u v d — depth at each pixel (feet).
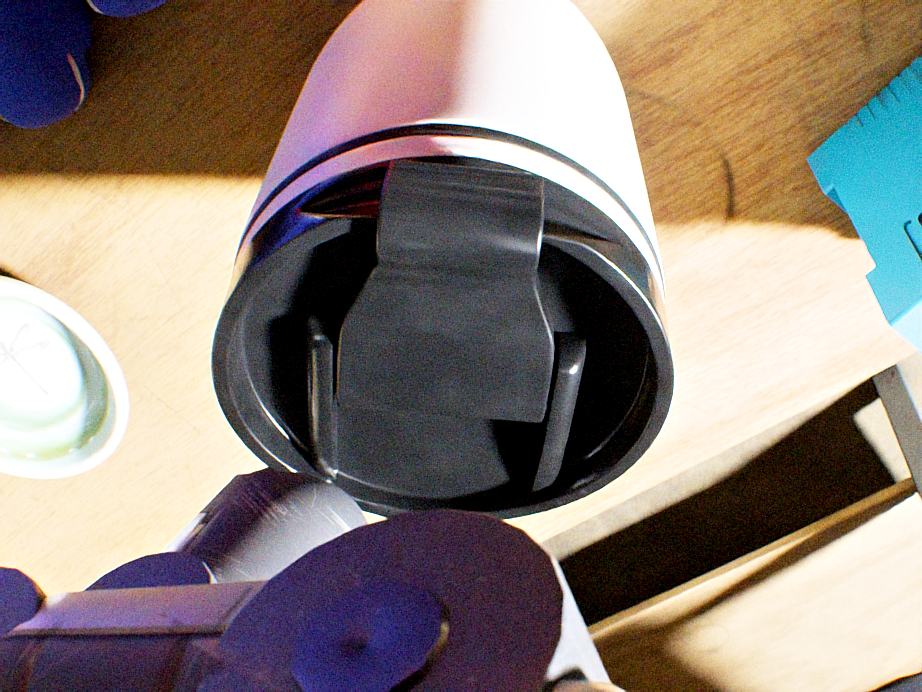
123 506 1.313
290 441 0.632
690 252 1.105
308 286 0.555
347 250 0.541
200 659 0.188
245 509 0.404
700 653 5.165
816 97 0.983
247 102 0.936
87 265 1.044
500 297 0.540
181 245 1.041
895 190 0.884
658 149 1.014
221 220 1.026
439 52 0.613
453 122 0.539
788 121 1.001
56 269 1.043
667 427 1.286
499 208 0.485
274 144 0.972
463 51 0.616
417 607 0.182
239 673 0.182
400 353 0.561
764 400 1.267
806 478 5.272
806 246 1.110
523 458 0.661
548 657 0.166
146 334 1.118
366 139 0.534
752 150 1.022
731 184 1.049
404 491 0.674
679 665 5.228
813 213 1.080
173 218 1.017
